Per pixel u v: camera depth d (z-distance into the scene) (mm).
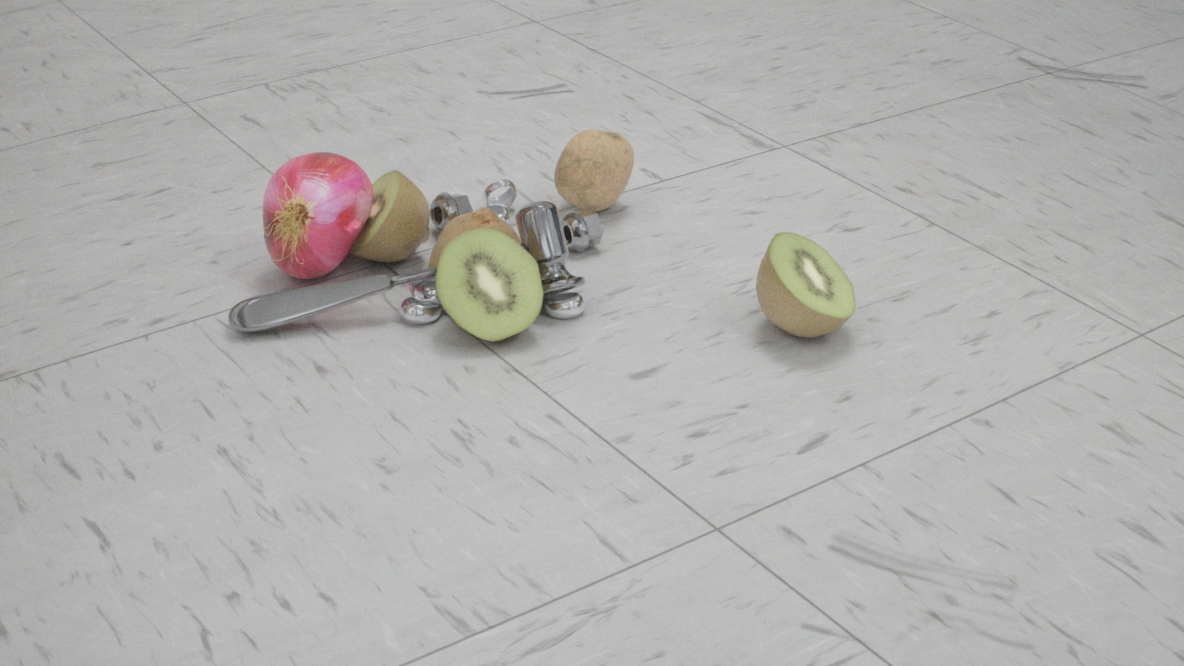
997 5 1360
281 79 1167
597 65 1199
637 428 773
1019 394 806
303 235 852
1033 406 796
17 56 1216
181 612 644
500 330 827
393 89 1150
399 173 898
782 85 1172
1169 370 830
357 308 869
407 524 702
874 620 652
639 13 1307
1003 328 865
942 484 736
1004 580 675
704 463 748
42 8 1321
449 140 1070
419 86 1156
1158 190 1031
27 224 954
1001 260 935
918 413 789
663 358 830
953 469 747
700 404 792
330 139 1070
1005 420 785
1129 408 796
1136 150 1089
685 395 799
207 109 1116
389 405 785
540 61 1204
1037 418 787
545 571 676
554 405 789
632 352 834
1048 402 800
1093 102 1166
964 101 1156
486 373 813
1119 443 768
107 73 1180
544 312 869
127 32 1262
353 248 899
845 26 1293
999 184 1030
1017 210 996
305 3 1322
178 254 921
